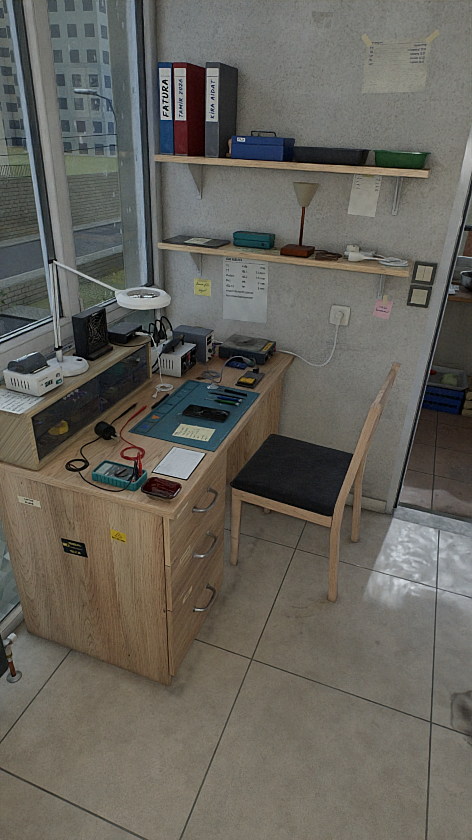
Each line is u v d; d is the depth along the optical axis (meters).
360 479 2.191
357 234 2.012
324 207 2.010
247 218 2.133
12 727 1.560
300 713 1.633
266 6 1.786
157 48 1.965
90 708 1.620
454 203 1.852
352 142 1.878
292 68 1.841
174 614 1.538
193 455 1.541
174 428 1.678
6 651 1.626
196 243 2.085
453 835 1.360
